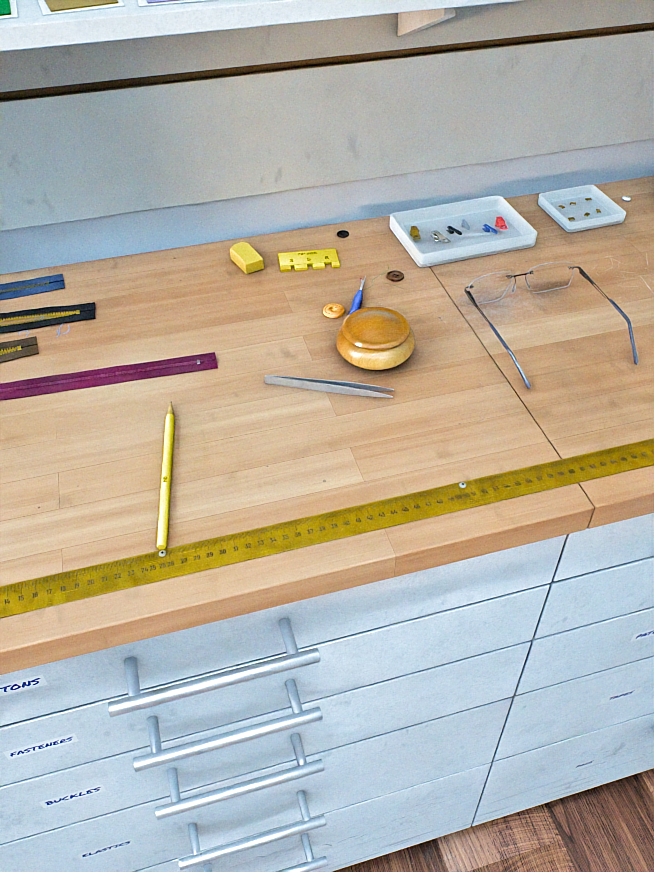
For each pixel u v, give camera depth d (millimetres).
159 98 802
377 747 888
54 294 851
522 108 927
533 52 883
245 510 630
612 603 806
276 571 587
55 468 664
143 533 614
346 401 724
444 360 766
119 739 710
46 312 824
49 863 851
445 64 863
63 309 828
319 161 900
